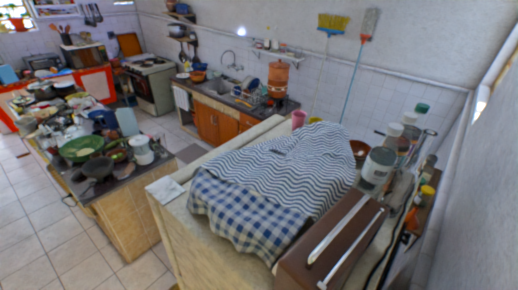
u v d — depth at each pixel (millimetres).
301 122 924
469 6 1617
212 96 2917
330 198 584
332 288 371
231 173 622
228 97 2900
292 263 391
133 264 2102
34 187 2771
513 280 312
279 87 2476
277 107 2595
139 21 4356
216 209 525
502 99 853
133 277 2014
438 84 1891
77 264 2084
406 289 754
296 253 405
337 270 385
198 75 3404
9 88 3074
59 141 2084
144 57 4308
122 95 4656
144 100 4121
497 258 373
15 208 2526
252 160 665
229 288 567
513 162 496
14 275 1989
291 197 572
